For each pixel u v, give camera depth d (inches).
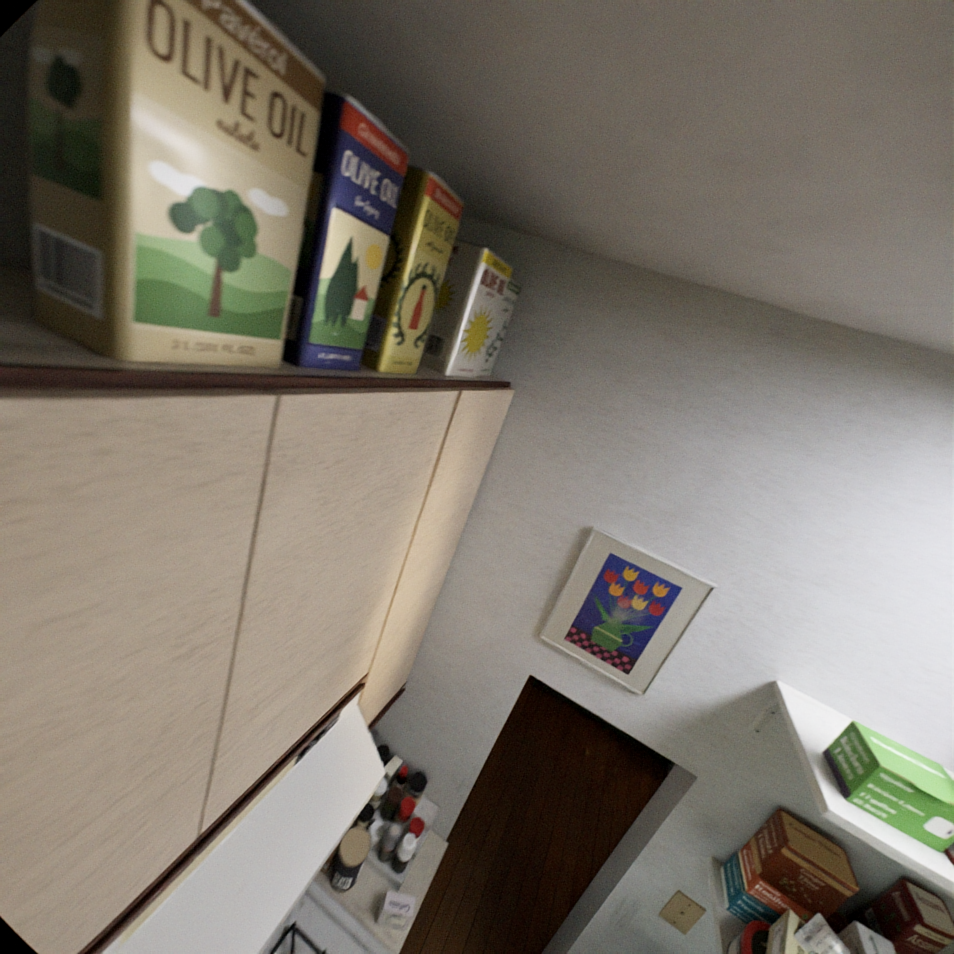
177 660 16.47
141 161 10.45
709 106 12.72
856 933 32.72
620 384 35.78
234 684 20.48
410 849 47.89
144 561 13.33
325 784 33.04
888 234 16.28
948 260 16.72
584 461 38.31
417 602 41.38
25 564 10.60
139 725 16.30
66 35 9.71
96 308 11.40
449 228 22.66
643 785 113.20
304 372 17.57
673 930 44.94
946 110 10.16
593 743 119.96
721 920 36.79
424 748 53.64
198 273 12.60
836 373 30.15
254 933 25.67
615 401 36.22
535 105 15.96
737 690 37.31
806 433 31.52
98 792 16.06
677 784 43.62
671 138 14.92
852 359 29.66
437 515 35.46
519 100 16.03
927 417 28.86
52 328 12.24
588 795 105.33
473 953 73.20
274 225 14.04
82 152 10.31
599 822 100.24
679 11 10.04
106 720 14.86
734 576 35.46
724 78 11.50
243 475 15.27
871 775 25.37
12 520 9.97
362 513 24.16
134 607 13.76
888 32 8.81
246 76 11.64
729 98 12.14
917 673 32.10
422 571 38.50
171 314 12.43
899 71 9.60
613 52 11.99
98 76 9.63
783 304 29.58
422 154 25.78
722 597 36.17
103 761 15.58
